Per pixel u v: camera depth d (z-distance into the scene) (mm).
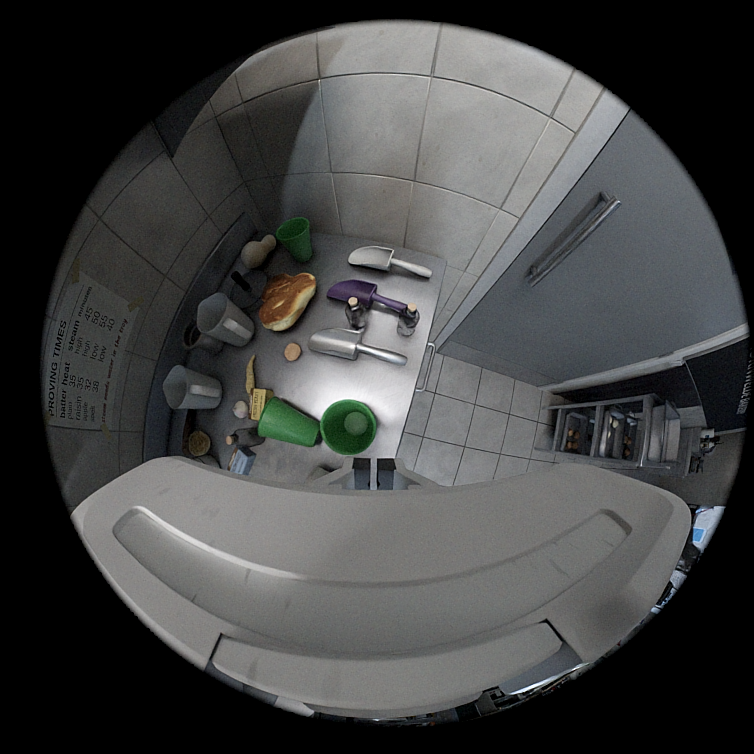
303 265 451
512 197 284
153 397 276
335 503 51
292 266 449
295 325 419
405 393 407
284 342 409
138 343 219
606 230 220
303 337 415
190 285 329
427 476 1216
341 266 456
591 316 494
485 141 185
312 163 292
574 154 116
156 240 174
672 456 377
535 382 1297
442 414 1301
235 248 424
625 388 771
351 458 105
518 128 131
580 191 184
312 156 272
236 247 426
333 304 434
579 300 465
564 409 1162
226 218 346
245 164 258
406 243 530
